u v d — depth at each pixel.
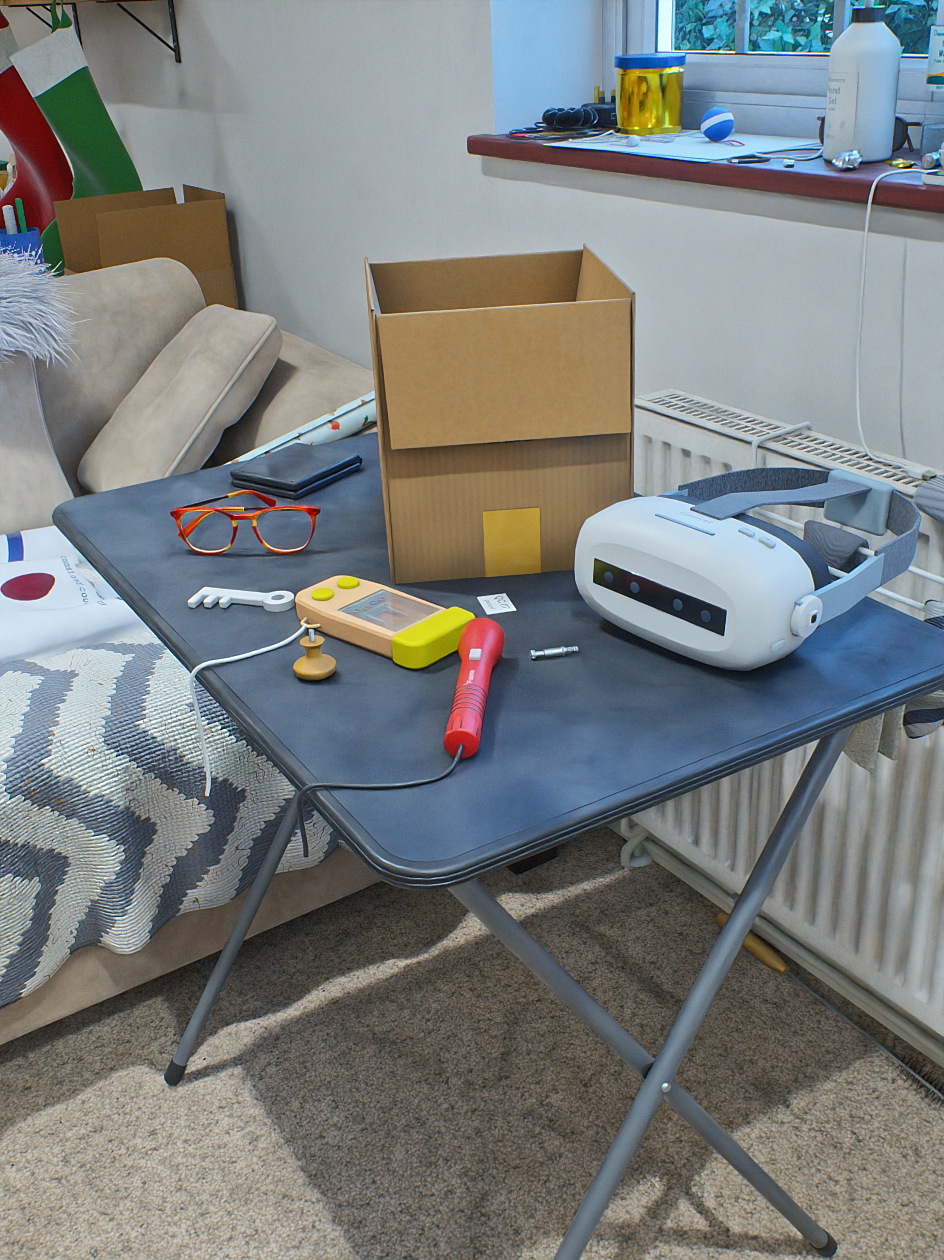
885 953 1.465
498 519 1.109
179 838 1.581
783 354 1.498
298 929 1.869
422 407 1.043
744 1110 1.536
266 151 2.429
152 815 1.555
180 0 2.555
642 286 1.667
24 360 2.002
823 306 1.430
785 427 1.448
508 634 1.029
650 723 0.897
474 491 1.096
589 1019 1.012
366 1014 1.708
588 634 1.023
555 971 0.971
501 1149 1.500
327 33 2.133
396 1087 1.592
